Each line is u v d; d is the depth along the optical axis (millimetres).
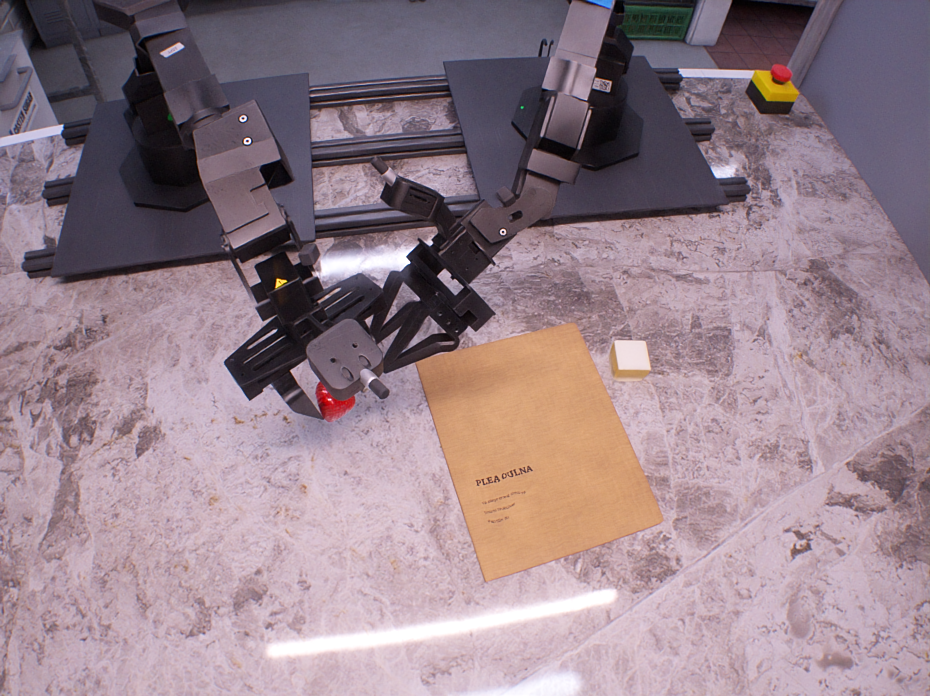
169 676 567
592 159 918
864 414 768
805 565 661
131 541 637
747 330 828
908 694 577
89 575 612
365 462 706
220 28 2448
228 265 838
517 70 1039
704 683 592
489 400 750
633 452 724
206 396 735
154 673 567
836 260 908
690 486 709
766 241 917
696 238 909
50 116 1577
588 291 846
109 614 593
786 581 651
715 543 674
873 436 752
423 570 646
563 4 2652
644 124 984
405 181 533
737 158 1013
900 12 842
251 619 607
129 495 664
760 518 690
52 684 545
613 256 881
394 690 580
